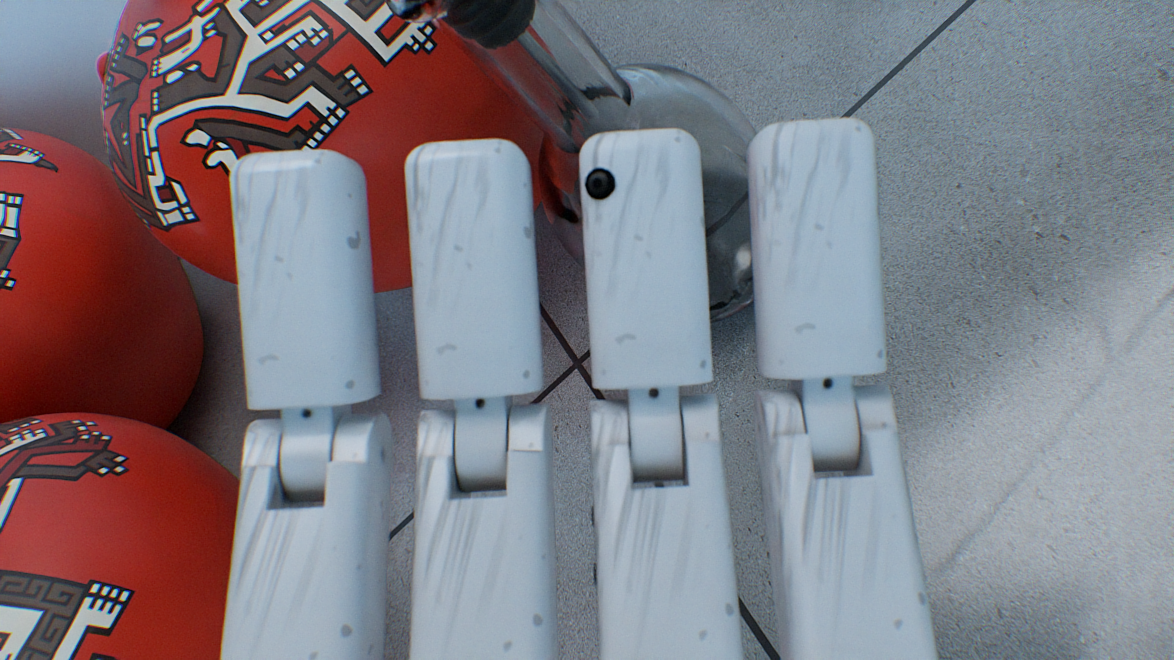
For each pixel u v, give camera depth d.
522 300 0.096
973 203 0.282
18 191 0.362
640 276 0.094
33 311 0.350
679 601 0.088
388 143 0.263
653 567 0.090
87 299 0.366
